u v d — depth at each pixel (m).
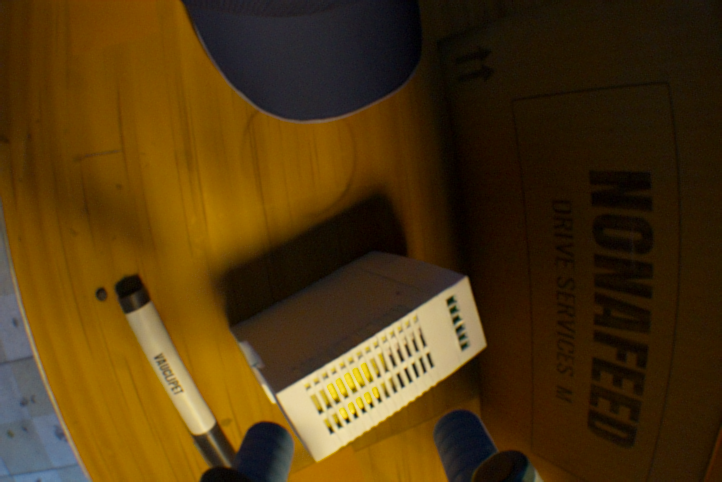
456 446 0.113
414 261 0.246
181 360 0.227
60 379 0.201
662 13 0.147
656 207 0.181
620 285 0.209
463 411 0.129
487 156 0.277
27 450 0.799
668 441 0.188
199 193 0.232
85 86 0.194
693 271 0.168
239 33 0.209
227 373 0.249
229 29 0.207
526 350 0.284
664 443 0.190
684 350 0.177
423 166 0.297
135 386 0.223
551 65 0.214
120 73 0.203
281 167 0.252
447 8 0.293
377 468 0.307
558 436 0.268
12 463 0.773
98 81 0.197
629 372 0.211
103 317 0.212
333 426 0.182
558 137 0.225
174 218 0.227
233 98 0.234
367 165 0.277
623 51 0.173
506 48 0.237
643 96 0.172
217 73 0.228
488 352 0.321
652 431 0.198
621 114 0.186
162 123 0.218
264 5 0.194
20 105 0.177
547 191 0.241
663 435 0.191
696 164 0.156
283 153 0.252
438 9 0.290
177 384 0.218
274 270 0.257
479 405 0.348
